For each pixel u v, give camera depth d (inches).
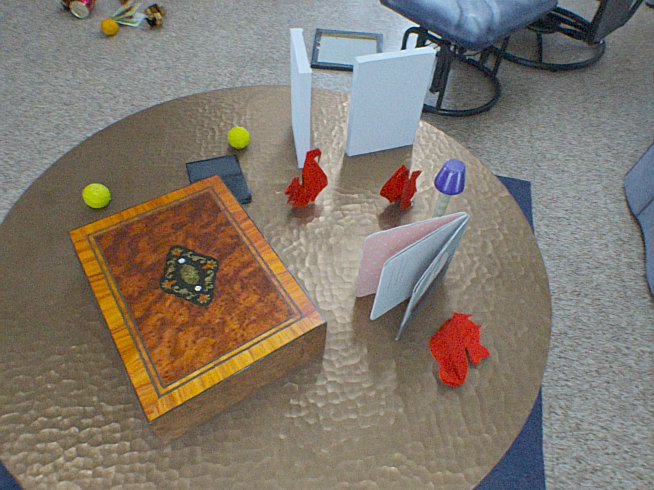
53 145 60.18
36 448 21.81
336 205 32.44
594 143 65.95
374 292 28.04
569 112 70.35
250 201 32.13
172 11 83.73
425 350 25.91
